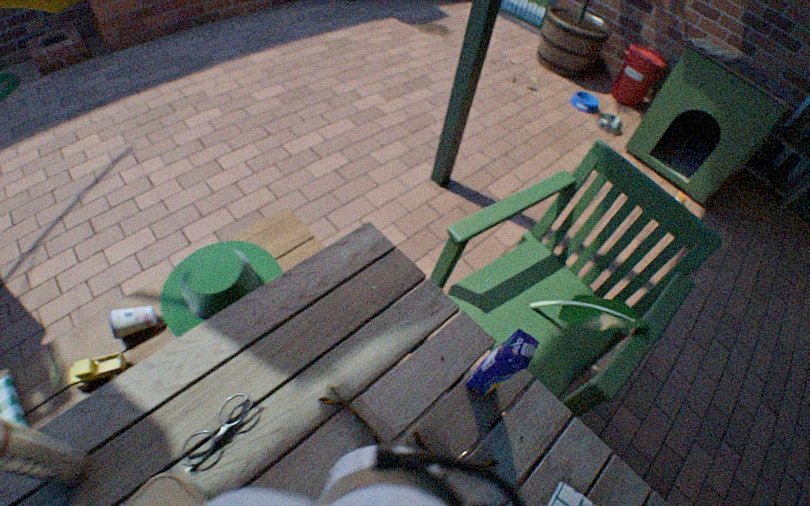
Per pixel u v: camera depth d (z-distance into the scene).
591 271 1.148
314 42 2.751
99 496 0.449
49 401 0.749
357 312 0.673
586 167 1.055
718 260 1.938
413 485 0.172
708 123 2.552
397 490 0.164
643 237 1.954
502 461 0.554
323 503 0.175
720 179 2.023
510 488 0.198
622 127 2.605
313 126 2.137
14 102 2.024
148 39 2.544
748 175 2.541
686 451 1.300
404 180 1.961
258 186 1.819
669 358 1.536
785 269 1.986
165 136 1.960
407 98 2.420
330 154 2.012
